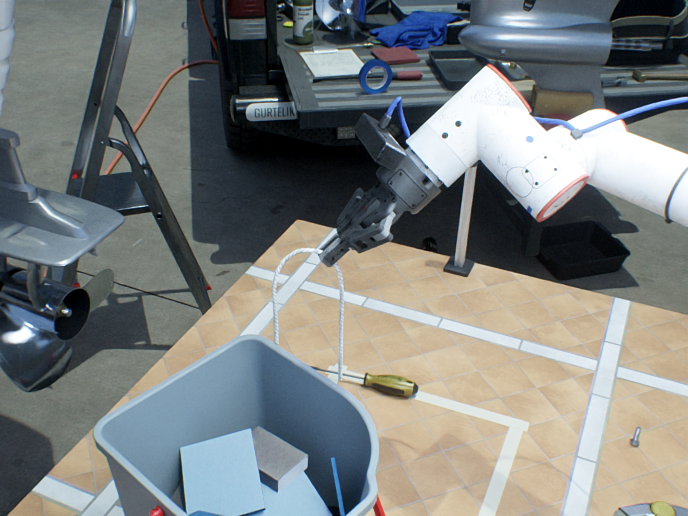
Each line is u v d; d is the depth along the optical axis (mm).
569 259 3490
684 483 1306
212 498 1091
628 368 1551
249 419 1262
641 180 904
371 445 1015
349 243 964
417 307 1709
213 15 6589
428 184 948
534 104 2457
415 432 1392
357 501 1122
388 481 1297
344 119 2596
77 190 2669
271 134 4072
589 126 932
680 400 1476
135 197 2635
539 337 1629
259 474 1127
